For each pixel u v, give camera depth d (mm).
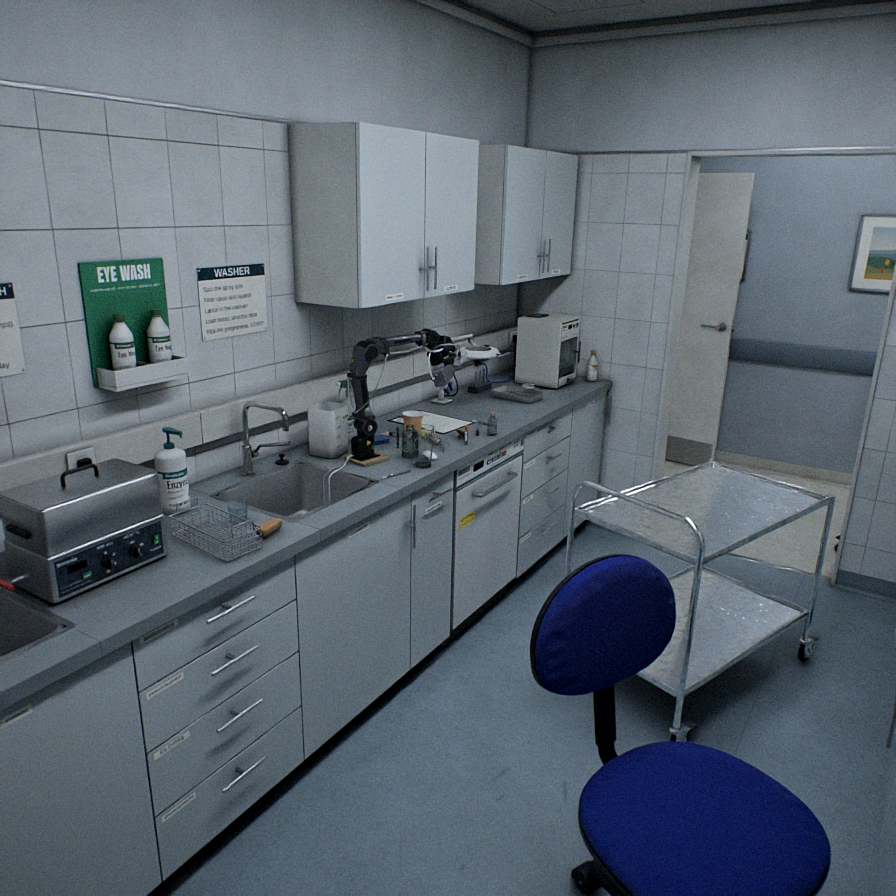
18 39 1865
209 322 2521
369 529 2506
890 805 2095
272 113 2591
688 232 3893
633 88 3768
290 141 2664
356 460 2813
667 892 1526
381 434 3172
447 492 2827
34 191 1963
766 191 5034
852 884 2154
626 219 3950
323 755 2612
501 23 3708
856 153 3333
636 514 2791
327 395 3040
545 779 2523
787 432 5352
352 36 2850
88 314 2145
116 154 2135
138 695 1815
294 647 2284
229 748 2120
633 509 2837
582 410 3973
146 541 1981
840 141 3355
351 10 2820
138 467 1997
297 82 2660
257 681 2168
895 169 4621
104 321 2191
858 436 5112
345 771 2541
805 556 4180
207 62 2334
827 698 2970
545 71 3984
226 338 2600
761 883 1540
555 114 4013
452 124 3514
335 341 3090
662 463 4314
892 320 3420
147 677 1823
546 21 3711
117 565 1919
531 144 4127
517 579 3827
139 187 2215
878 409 3542
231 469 2729
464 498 3030
